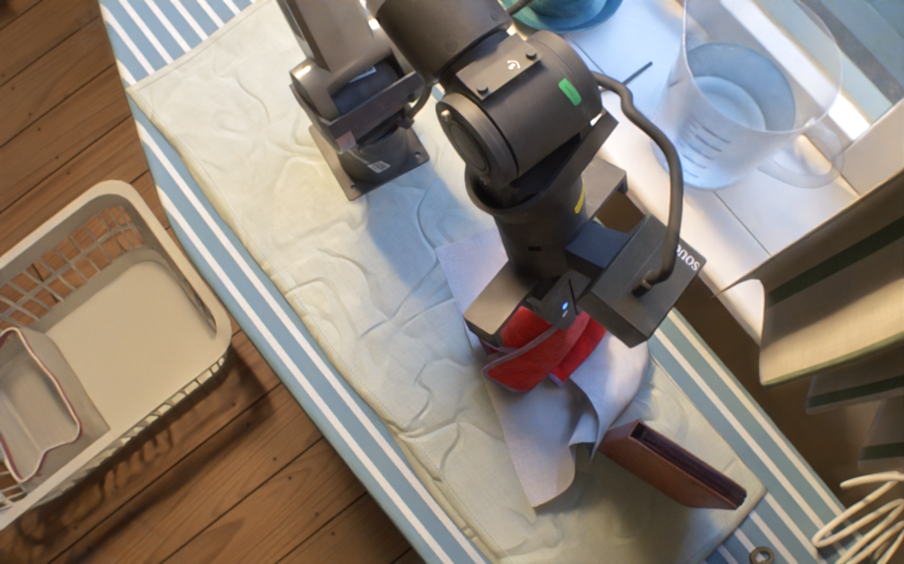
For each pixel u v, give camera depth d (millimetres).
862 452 520
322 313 781
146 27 851
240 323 782
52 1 1811
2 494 1428
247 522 1558
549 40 429
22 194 1699
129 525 1549
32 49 1781
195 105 827
